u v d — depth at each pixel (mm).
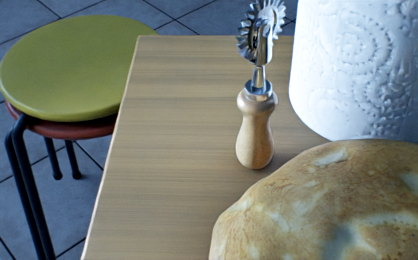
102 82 878
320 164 332
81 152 1443
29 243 1231
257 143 366
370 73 353
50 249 1043
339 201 305
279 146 408
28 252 1213
